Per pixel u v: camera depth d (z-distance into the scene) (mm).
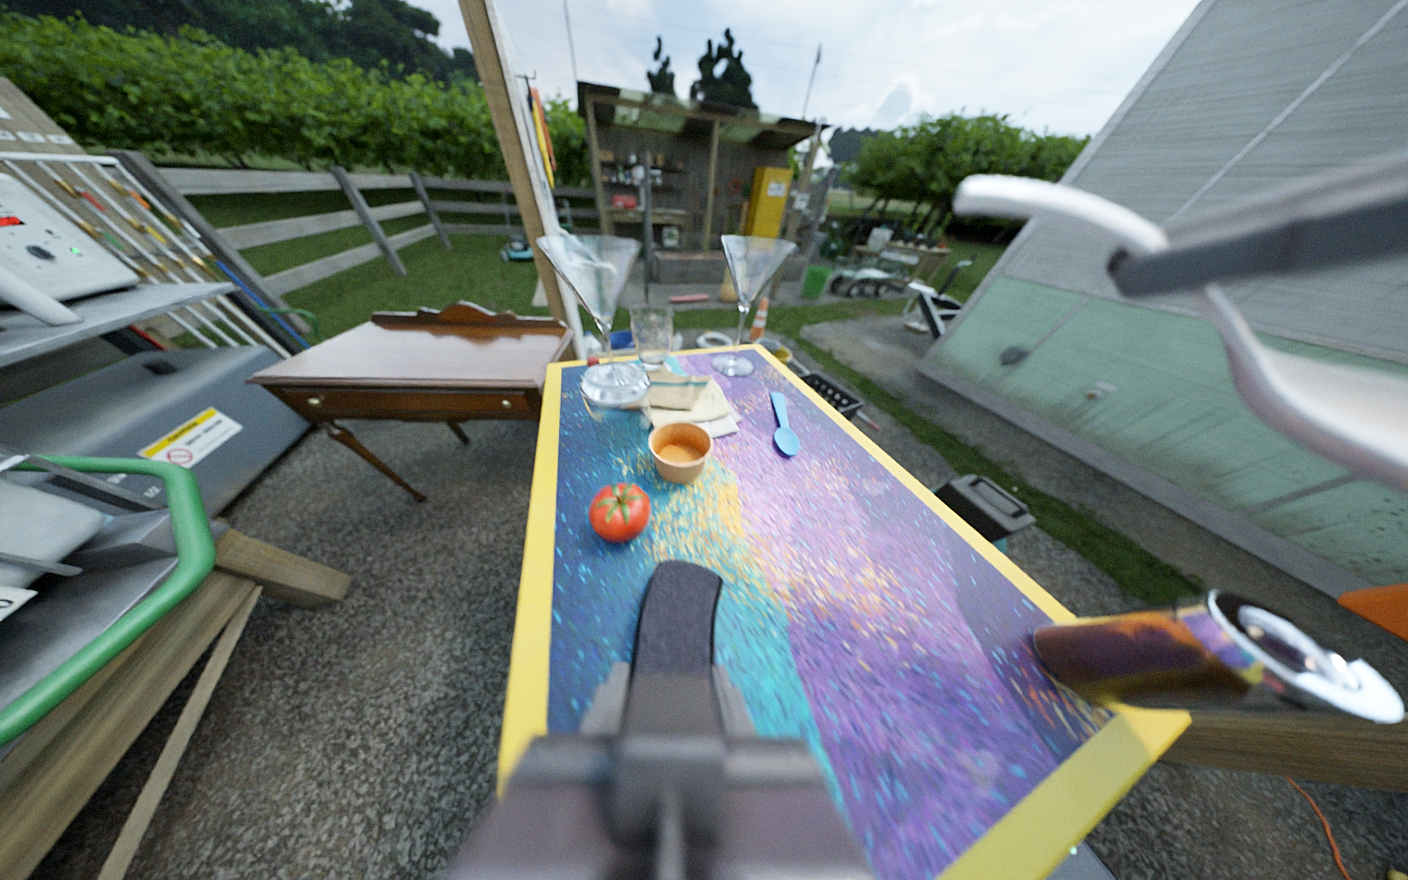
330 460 1473
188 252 1489
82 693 527
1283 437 1270
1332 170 1106
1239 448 1365
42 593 597
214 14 29405
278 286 2462
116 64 4677
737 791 82
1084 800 158
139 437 996
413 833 662
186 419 1114
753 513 286
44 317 878
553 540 253
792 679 189
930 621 221
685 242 6107
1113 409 1688
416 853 642
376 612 984
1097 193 1610
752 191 6259
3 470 495
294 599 919
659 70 27384
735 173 5975
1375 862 712
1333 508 1204
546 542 252
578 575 231
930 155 5688
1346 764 596
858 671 195
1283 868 697
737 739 102
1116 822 735
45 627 556
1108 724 183
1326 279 1146
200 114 4745
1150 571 1277
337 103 4979
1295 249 84
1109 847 705
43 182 1171
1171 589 1219
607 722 124
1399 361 1061
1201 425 1443
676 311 3595
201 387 1174
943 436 1946
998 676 197
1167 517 1518
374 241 5428
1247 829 739
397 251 5134
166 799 676
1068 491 1620
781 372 522
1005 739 174
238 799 682
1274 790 794
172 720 770
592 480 306
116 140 4435
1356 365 1124
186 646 669
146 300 1098
